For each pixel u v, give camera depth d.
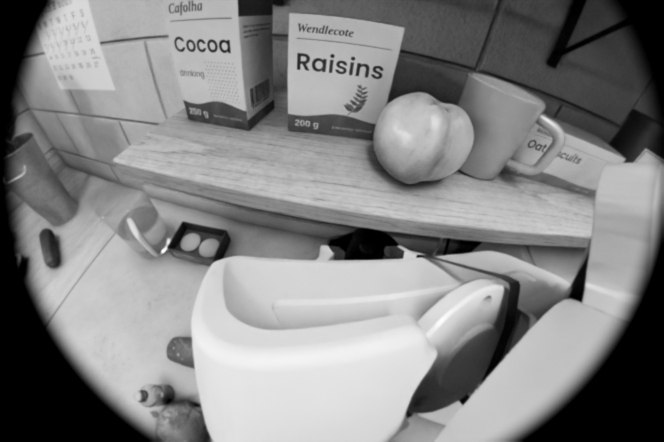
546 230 0.153
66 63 0.331
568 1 0.189
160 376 0.270
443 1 0.235
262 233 0.582
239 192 0.159
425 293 0.085
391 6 0.251
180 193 0.575
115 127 0.452
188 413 0.216
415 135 0.141
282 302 0.068
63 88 0.379
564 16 0.203
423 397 0.057
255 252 0.533
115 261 0.423
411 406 0.054
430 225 0.156
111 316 0.323
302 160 0.194
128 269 0.418
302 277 0.086
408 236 0.558
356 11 0.262
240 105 0.204
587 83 0.250
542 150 0.189
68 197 0.469
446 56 0.282
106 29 0.287
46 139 0.540
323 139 0.225
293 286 0.078
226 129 0.222
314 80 0.194
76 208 0.499
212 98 0.205
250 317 0.052
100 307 0.328
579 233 0.151
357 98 0.204
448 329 0.056
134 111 0.412
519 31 0.236
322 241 0.587
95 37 0.293
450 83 0.306
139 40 0.304
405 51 0.288
